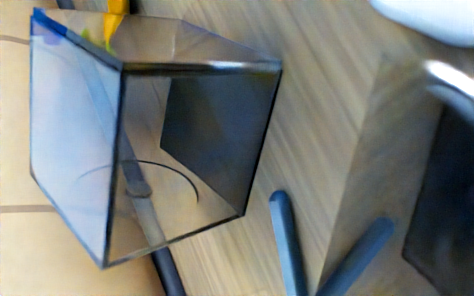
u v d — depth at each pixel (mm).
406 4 119
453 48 120
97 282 202
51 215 206
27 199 207
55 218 206
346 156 152
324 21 151
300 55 161
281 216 171
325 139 158
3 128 217
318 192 164
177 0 213
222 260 217
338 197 158
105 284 203
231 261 212
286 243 171
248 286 205
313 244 170
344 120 151
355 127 148
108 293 202
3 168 212
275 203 172
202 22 201
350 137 150
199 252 232
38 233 203
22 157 213
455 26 110
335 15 147
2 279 204
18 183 209
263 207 189
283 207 171
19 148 215
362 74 143
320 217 165
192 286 242
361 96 144
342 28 146
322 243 167
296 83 164
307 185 168
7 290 202
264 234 191
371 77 141
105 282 203
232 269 212
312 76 158
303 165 168
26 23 246
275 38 169
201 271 233
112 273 207
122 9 227
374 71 140
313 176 165
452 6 110
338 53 149
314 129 161
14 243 203
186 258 243
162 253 248
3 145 215
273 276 191
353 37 143
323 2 150
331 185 159
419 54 128
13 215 205
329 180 160
